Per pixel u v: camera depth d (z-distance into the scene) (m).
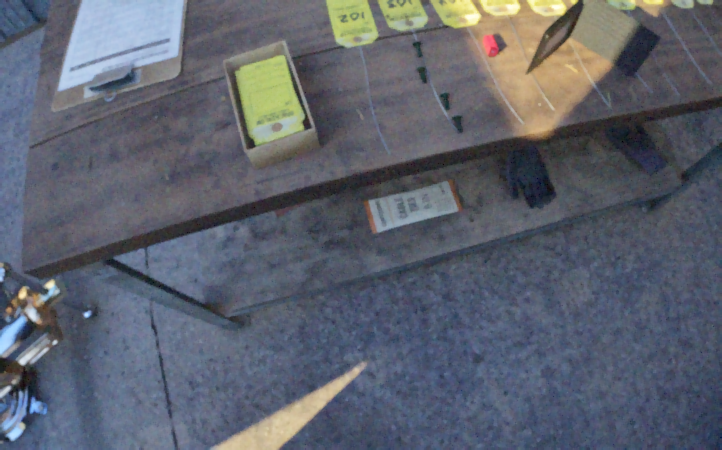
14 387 1.154
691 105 0.565
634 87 0.557
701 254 1.338
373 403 1.225
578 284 1.319
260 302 1.100
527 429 1.189
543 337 1.271
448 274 1.338
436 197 1.160
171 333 1.293
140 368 1.259
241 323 1.296
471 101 0.547
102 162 0.533
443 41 0.580
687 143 1.478
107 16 0.619
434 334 1.283
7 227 1.419
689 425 1.162
